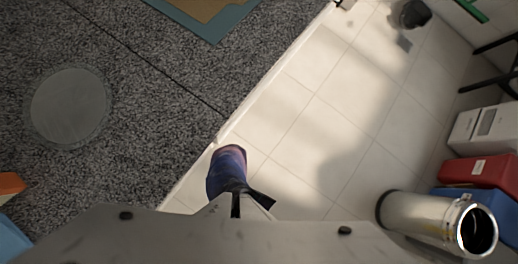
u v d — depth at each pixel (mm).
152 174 309
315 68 1345
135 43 332
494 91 1587
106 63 321
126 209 98
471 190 1065
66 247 63
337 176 1265
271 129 1250
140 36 335
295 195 1216
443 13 1572
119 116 313
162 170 312
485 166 1076
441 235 808
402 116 1393
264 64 357
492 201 935
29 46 306
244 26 362
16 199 272
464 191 1099
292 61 1330
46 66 306
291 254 79
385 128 1358
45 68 305
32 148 286
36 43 308
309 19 383
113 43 327
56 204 280
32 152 285
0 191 242
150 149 313
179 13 346
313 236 94
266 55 360
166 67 334
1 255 252
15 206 271
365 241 90
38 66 304
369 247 85
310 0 391
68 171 290
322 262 74
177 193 1130
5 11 308
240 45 356
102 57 321
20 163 280
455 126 1422
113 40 328
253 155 1216
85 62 316
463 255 759
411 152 1364
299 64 1334
